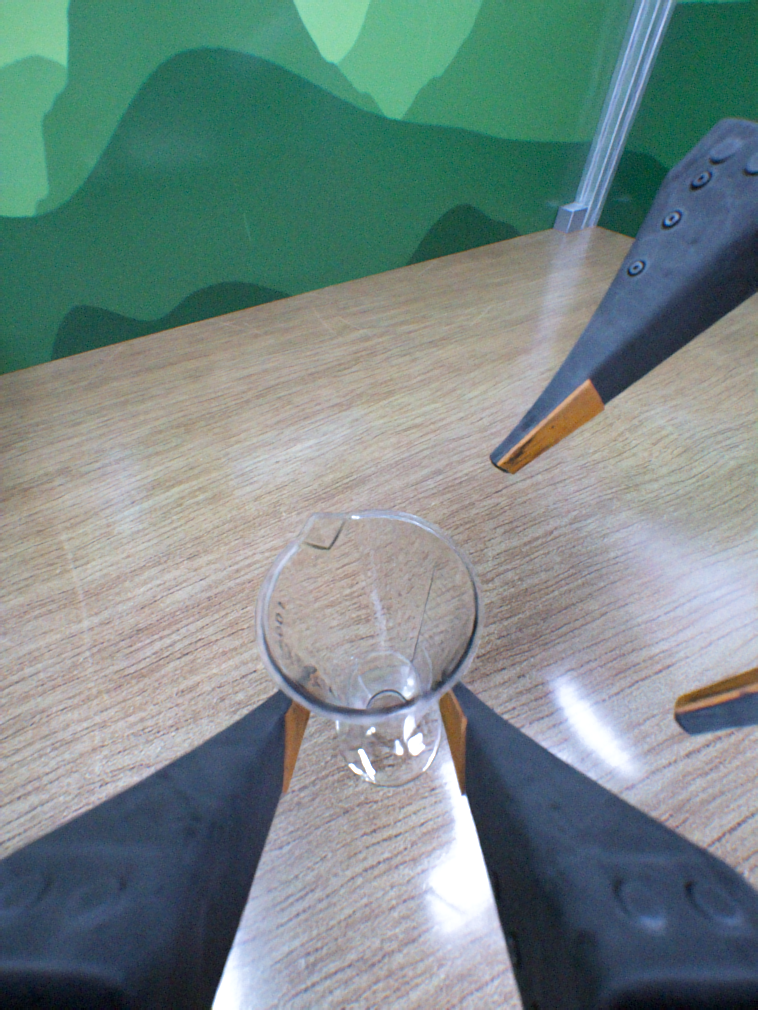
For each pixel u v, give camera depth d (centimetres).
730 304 8.7
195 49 34.3
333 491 30.9
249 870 6.3
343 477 31.8
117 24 31.3
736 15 45.1
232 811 5.6
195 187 41.0
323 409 37.7
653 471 31.2
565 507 29.1
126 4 30.8
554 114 55.0
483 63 46.2
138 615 24.7
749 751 19.0
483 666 22.1
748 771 18.5
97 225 39.2
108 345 47.2
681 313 8.3
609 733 19.8
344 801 18.3
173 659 22.9
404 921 15.8
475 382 39.8
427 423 35.9
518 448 10.2
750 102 47.0
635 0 49.6
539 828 5.1
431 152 50.4
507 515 28.8
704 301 8.3
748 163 7.0
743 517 28.0
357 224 52.1
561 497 29.8
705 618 23.4
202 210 42.6
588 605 24.2
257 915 16.0
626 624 23.3
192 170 39.9
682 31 49.6
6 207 35.2
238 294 50.7
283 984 14.8
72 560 27.5
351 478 31.7
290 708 8.9
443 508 29.4
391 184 50.7
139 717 20.9
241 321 50.2
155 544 28.2
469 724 8.4
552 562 26.2
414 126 47.3
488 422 35.7
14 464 34.1
